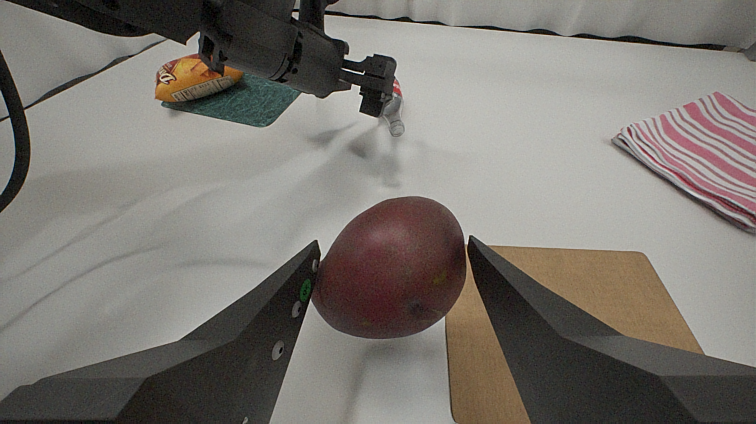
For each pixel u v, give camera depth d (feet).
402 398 0.612
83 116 1.463
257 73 0.628
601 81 1.386
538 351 0.228
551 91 1.355
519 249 0.811
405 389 0.622
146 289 0.813
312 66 0.695
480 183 1.001
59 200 1.071
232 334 0.215
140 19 0.410
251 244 0.892
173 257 0.878
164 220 0.977
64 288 0.831
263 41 0.542
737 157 0.965
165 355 0.177
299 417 0.601
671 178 0.921
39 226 0.993
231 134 1.282
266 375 0.256
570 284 0.738
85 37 1.746
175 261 0.868
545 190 0.963
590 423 0.178
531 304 0.232
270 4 0.514
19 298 0.819
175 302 0.783
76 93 1.635
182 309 0.769
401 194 0.990
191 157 1.192
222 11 0.465
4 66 0.502
